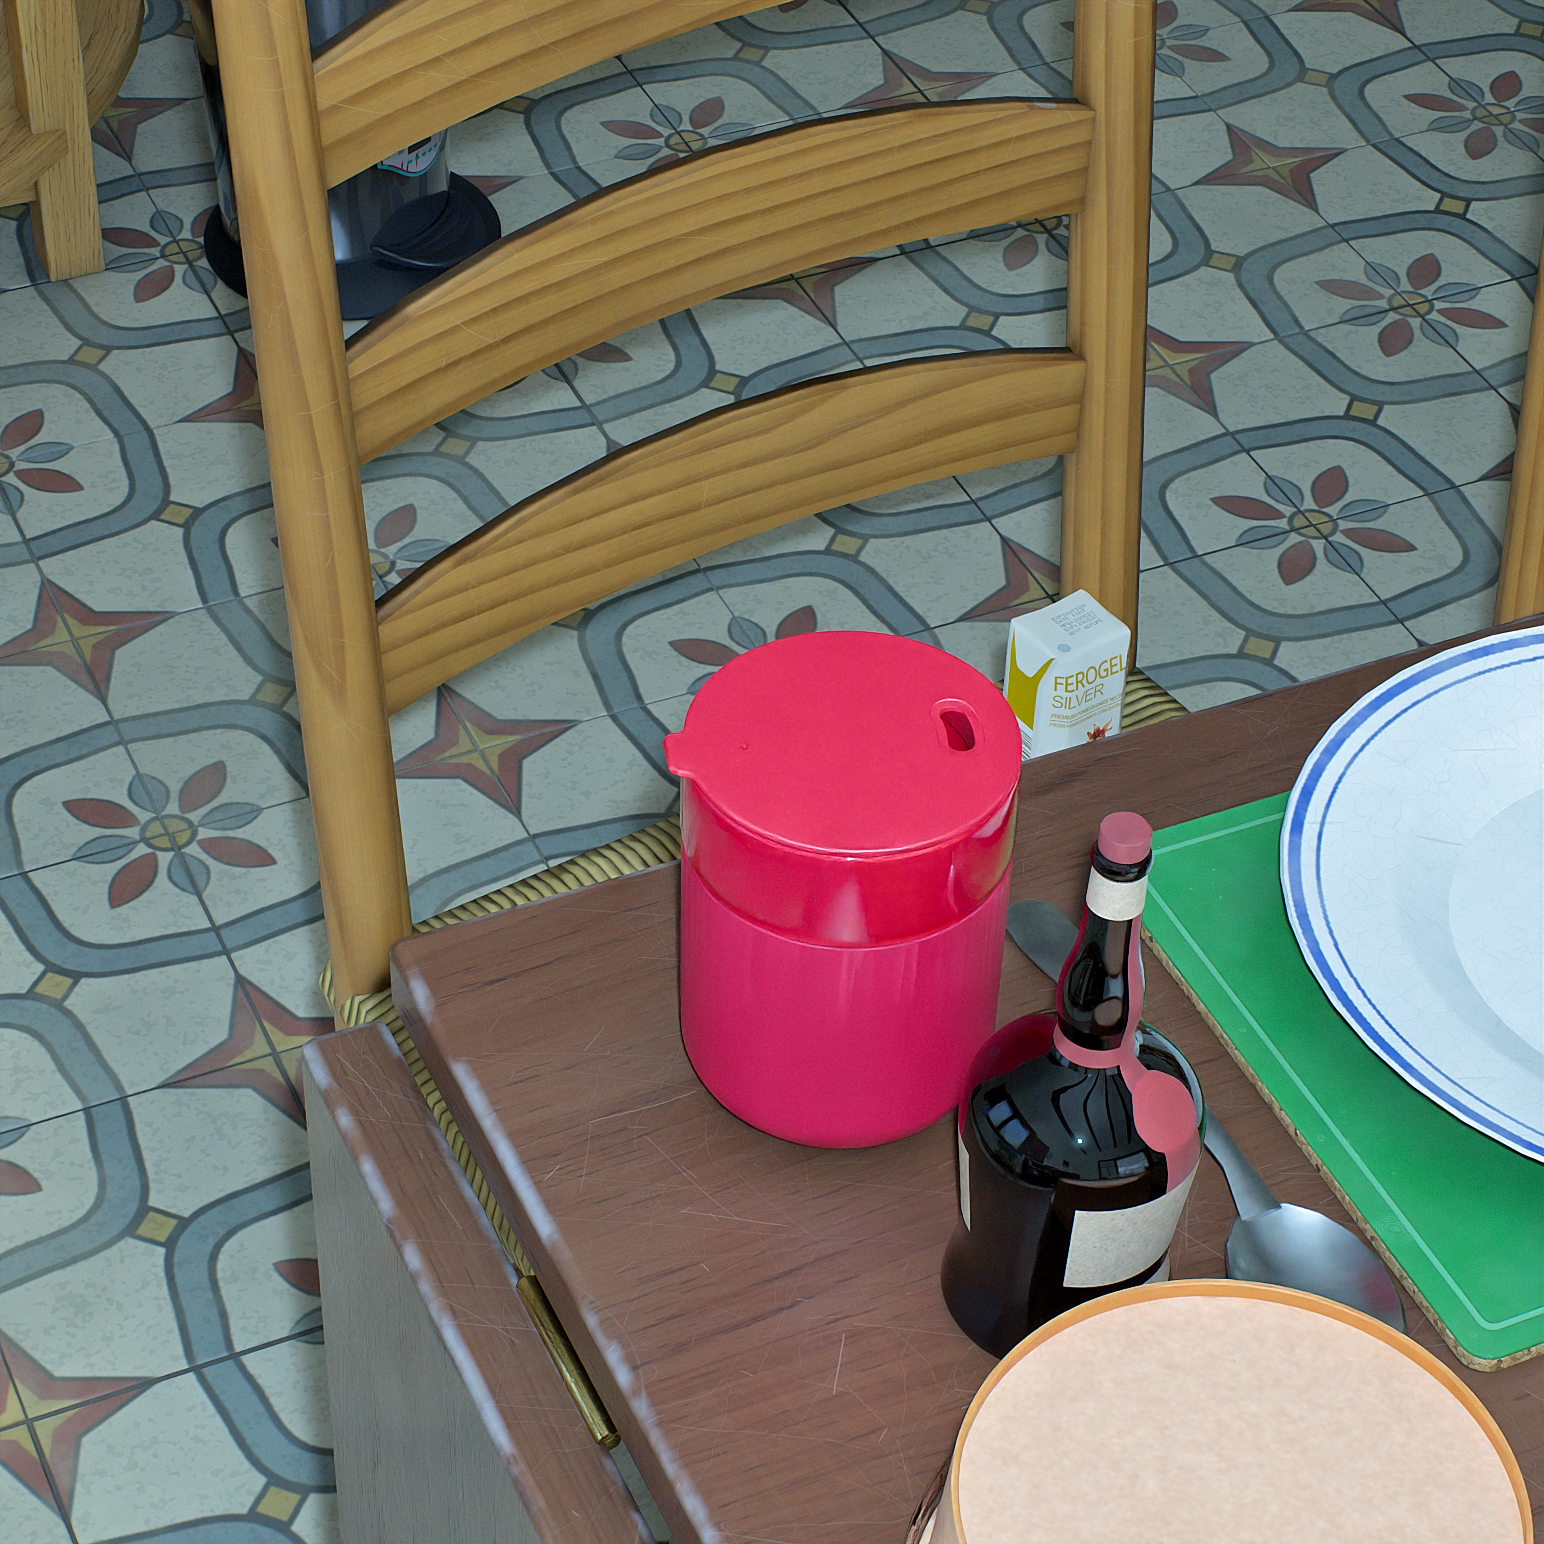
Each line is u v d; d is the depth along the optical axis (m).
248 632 2.385
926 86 2.910
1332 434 2.576
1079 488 1.625
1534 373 1.536
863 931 0.956
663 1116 1.035
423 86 1.335
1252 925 1.090
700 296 1.469
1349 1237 0.996
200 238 2.724
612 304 1.443
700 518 1.527
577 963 1.080
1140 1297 0.908
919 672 0.992
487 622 1.482
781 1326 0.979
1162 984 1.079
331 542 1.393
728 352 2.632
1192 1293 0.911
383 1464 1.143
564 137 2.840
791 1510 0.934
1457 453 2.563
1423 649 1.198
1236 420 2.586
